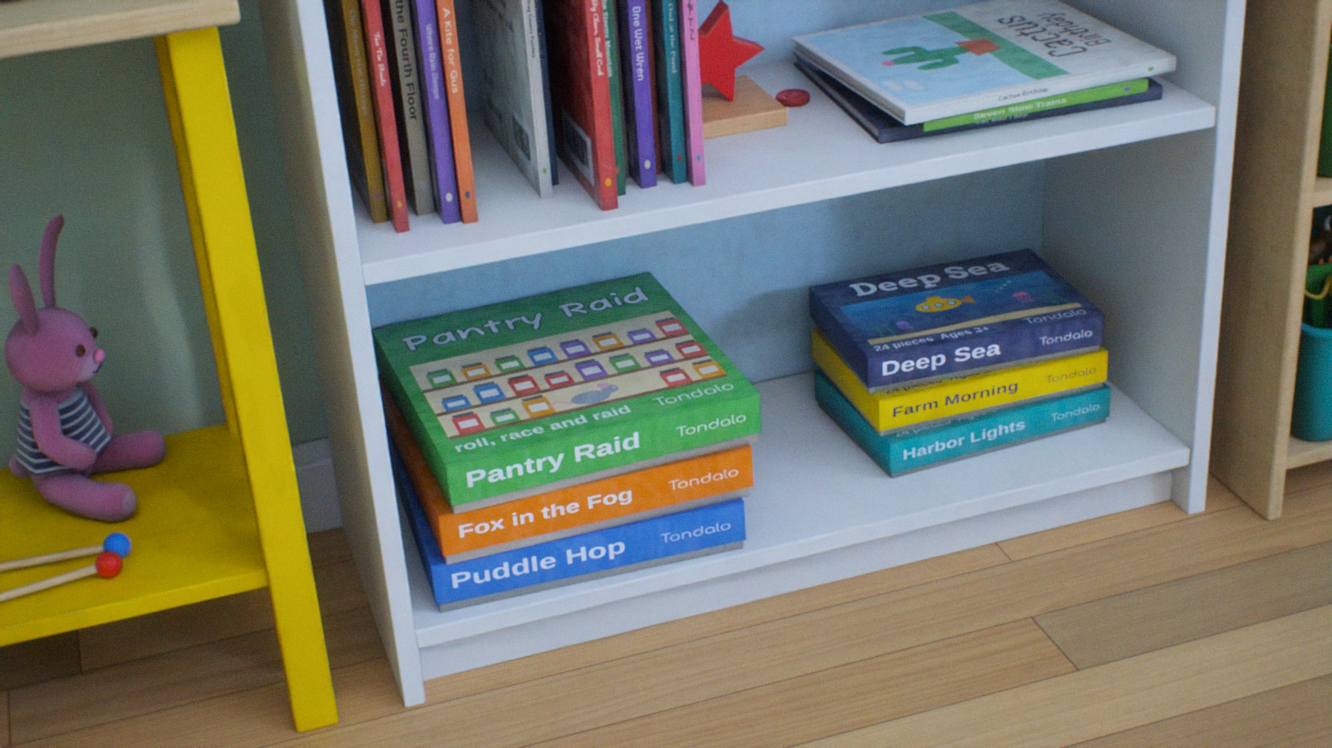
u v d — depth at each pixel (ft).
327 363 5.422
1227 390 5.865
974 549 5.767
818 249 6.164
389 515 4.968
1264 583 5.522
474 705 5.235
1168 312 5.734
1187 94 5.366
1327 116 5.333
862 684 5.215
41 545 5.129
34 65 5.224
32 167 5.340
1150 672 5.186
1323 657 5.200
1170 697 5.086
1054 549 5.741
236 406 4.705
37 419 5.112
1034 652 5.296
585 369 5.428
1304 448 5.792
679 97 4.900
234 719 5.243
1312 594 5.460
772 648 5.385
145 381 5.715
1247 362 5.727
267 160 5.546
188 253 5.589
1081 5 5.867
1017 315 5.789
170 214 5.522
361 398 4.800
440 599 5.204
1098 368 5.834
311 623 5.032
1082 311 5.787
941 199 6.232
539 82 4.826
